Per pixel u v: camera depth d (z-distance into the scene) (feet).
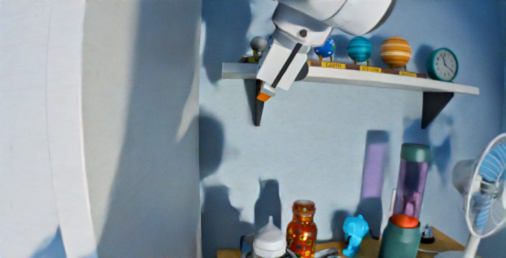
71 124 0.302
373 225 2.768
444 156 2.776
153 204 0.686
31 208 0.427
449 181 2.841
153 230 0.669
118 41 0.416
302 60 1.288
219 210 2.529
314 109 2.500
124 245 0.443
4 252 0.429
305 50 1.274
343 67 1.971
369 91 2.541
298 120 2.496
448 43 2.586
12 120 0.399
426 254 2.214
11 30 0.373
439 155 2.762
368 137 2.607
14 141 0.405
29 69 0.392
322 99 2.495
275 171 2.539
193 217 1.765
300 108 2.483
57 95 0.295
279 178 2.553
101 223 0.354
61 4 0.278
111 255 0.377
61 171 0.308
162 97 0.809
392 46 2.102
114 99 0.417
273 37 1.307
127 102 0.485
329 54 2.067
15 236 0.428
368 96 2.547
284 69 1.330
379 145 2.636
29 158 0.414
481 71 2.703
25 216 0.427
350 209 2.698
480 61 2.683
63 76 0.293
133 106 0.524
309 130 2.522
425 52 2.563
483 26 2.628
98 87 0.352
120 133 0.451
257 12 2.314
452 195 2.882
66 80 0.294
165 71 0.839
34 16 0.378
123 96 0.461
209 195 2.497
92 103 0.335
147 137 0.640
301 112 2.489
